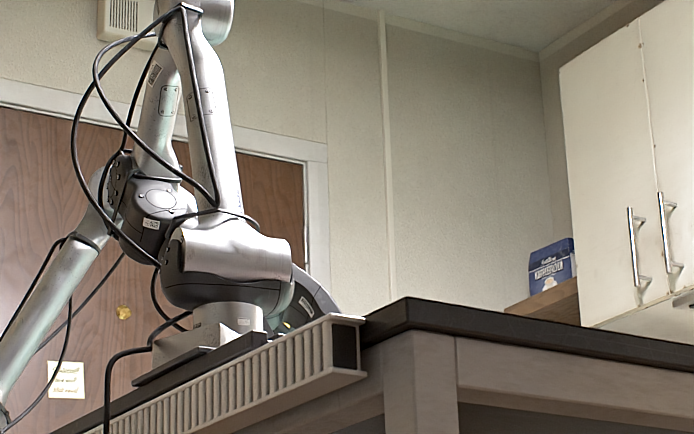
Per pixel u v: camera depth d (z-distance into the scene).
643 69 3.216
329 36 3.775
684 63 3.107
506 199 3.899
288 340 1.146
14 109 3.289
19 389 3.083
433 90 3.892
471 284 3.750
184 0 1.644
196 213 1.466
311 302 1.670
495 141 3.945
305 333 1.128
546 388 1.138
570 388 1.152
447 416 1.079
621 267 3.174
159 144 1.756
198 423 1.249
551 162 3.999
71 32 3.399
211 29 1.664
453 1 3.853
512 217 3.890
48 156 3.287
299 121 3.642
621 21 3.843
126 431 1.355
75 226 3.266
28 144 3.272
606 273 3.212
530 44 4.089
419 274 3.678
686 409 1.212
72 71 3.368
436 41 3.952
